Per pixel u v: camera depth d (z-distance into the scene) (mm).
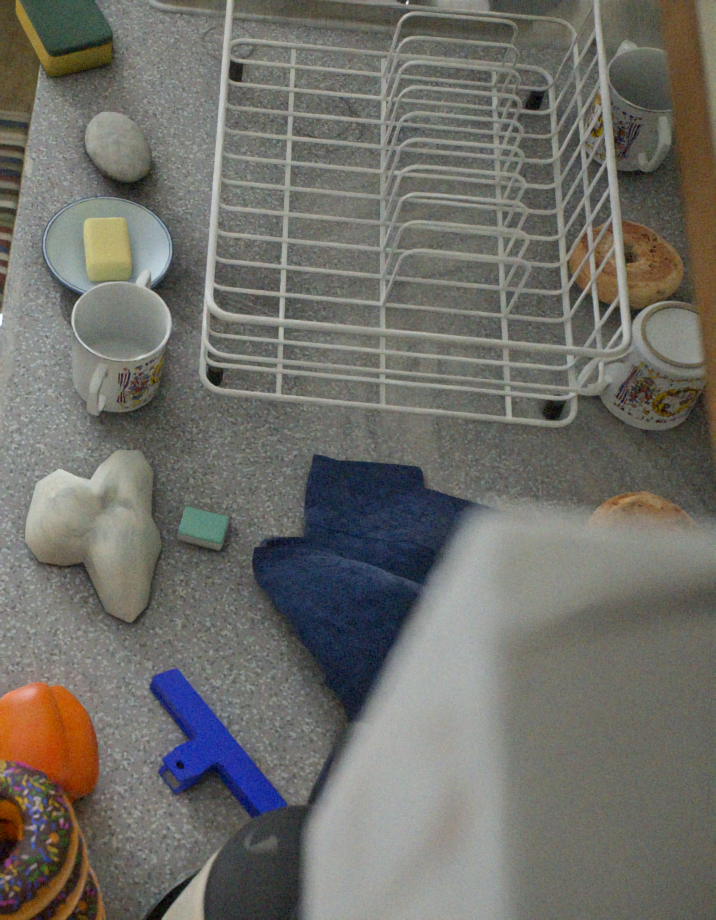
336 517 1125
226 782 1026
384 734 204
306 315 1240
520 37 1413
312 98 1366
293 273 1262
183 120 1343
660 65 1316
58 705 982
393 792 195
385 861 196
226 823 1015
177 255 1265
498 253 1261
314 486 1141
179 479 1152
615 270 1241
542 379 1220
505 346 1078
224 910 761
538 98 1356
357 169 1294
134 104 1350
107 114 1307
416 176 1294
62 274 1234
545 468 1177
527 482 1169
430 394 1207
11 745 962
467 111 1368
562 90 1316
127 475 1110
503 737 153
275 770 1037
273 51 1393
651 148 1312
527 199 1318
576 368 1228
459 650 167
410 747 187
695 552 165
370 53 1364
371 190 1314
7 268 2418
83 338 1182
